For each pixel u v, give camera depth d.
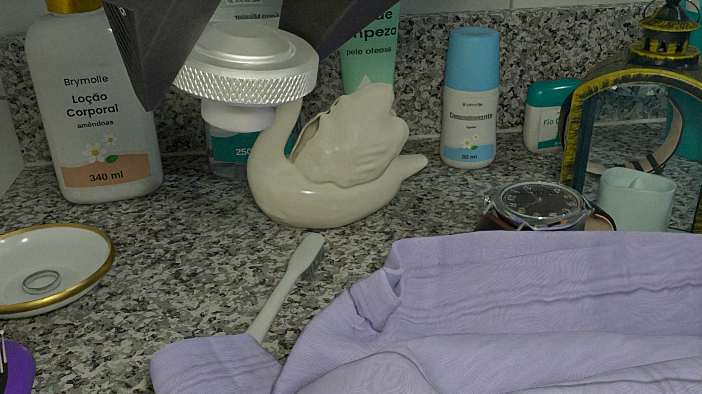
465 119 0.483
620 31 0.541
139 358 0.322
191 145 0.539
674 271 0.293
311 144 0.406
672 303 0.291
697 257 0.296
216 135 0.475
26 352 0.311
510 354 0.231
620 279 0.288
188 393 0.259
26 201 0.474
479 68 0.466
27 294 0.365
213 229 0.432
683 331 0.292
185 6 0.119
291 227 0.432
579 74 0.554
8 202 0.473
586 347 0.235
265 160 0.406
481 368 0.229
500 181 0.484
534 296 0.279
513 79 0.548
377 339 0.266
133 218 0.447
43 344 0.333
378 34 0.467
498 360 0.230
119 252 0.409
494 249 0.283
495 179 0.487
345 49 0.468
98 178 0.454
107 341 0.334
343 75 0.478
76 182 0.453
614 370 0.213
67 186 0.456
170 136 0.533
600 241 0.289
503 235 0.282
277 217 0.419
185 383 0.261
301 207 0.408
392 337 0.266
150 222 0.442
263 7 0.471
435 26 0.520
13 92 0.502
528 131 0.518
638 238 0.294
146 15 0.117
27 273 0.384
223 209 0.456
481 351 0.234
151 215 0.451
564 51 0.543
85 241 0.396
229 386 0.272
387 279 0.264
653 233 0.295
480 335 0.241
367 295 0.265
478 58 0.463
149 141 0.461
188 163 0.526
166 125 0.529
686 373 0.203
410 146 0.545
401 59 0.528
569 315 0.276
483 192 0.469
